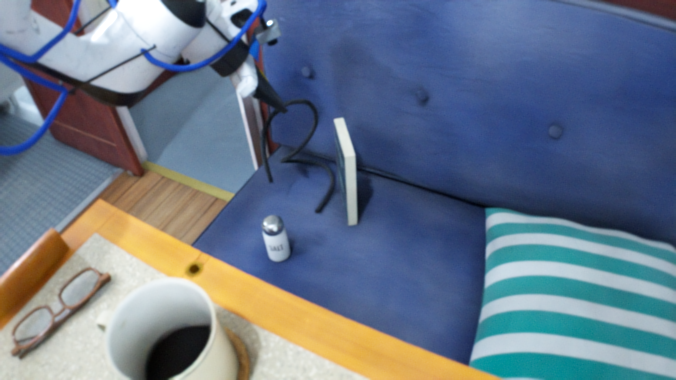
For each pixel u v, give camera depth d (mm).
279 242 691
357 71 736
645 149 522
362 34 685
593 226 642
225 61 553
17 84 2178
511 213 646
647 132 508
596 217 628
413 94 710
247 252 754
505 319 495
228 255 755
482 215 767
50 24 366
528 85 580
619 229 614
